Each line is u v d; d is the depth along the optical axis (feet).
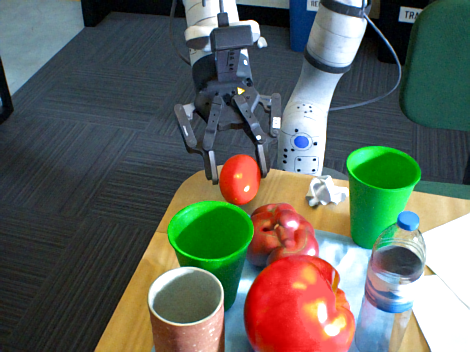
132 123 7.428
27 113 7.680
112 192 6.368
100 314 5.068
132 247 5.710
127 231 5.887
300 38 8.747
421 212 2.436
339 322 1.679
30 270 5.479
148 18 10.025
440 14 3.419
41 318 5.031
